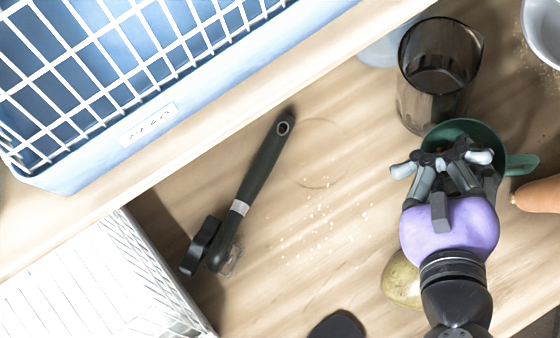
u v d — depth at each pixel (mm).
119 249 978
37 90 614
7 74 808
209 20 681
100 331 1245
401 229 1068
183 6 809
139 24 809
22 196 793
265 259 1255
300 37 783
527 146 1259
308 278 1247
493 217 1049
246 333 1239
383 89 1286
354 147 1274
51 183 729
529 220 1241
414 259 1057
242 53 734
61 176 729
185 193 1278
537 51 1229
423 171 1090
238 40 727
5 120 777
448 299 982
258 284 1250
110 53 806
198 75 718
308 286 1245
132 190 789
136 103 724
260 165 1247
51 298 1257
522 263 1232
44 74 806
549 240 1235
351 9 803
